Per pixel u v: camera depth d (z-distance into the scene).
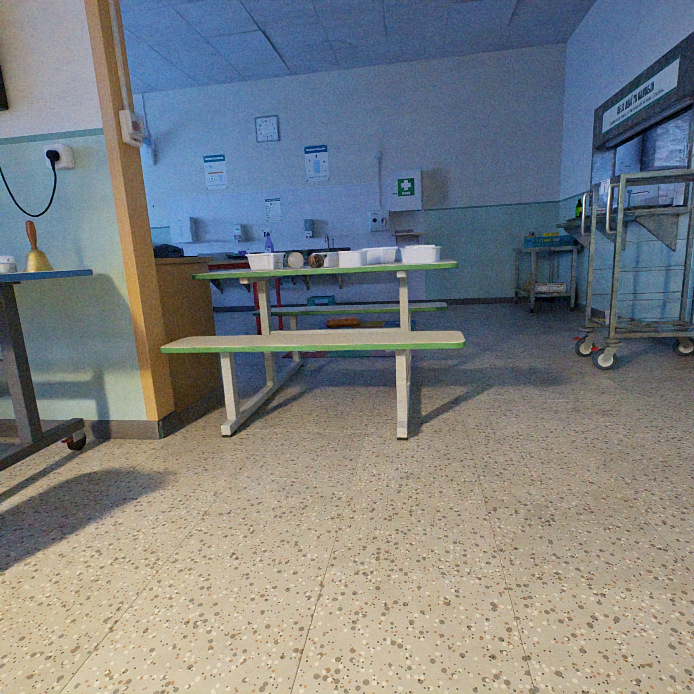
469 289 5.670
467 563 1.030
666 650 0.788
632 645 0.801
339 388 2.421
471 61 5.143
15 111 1.660
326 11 4.075
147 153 5.739
